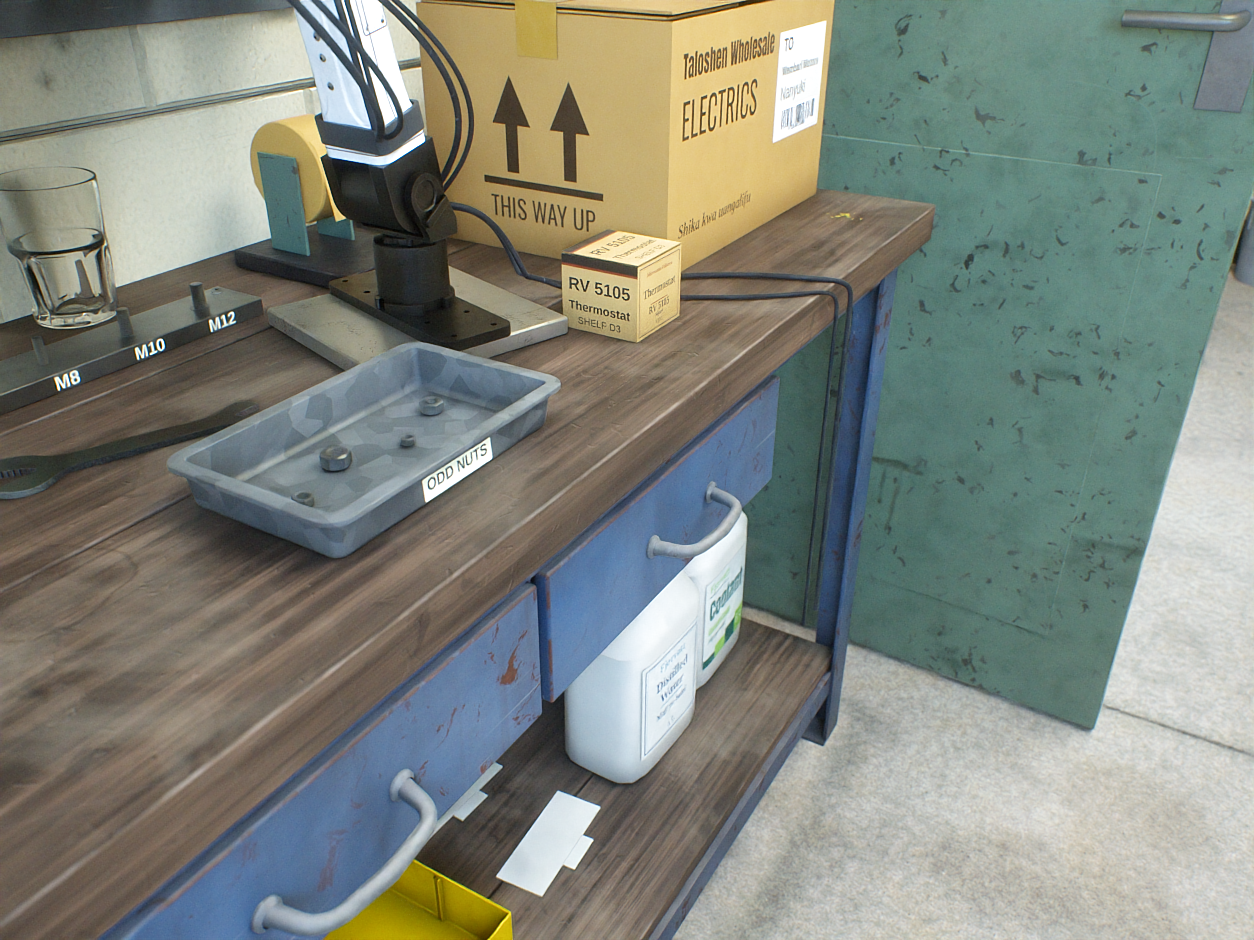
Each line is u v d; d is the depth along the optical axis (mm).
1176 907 1439
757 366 950
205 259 1127
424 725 682
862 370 1444
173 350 911
